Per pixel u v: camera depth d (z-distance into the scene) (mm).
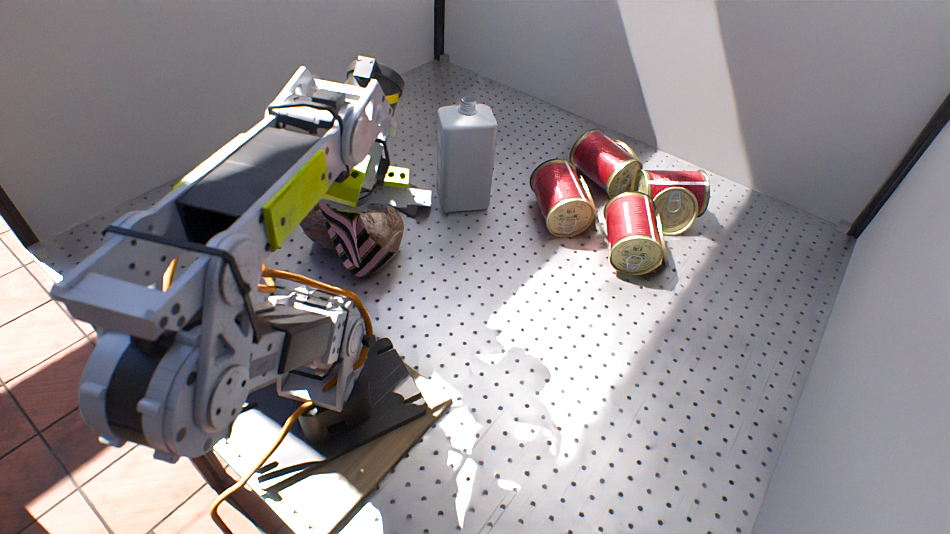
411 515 593
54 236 860
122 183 909
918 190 757
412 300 816
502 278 863
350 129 444
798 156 1002
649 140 1177
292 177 378
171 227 350
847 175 967
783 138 1002
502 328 790
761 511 613
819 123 950
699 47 1007
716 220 1010
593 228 968
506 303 828
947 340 407
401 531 580
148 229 334
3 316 1818
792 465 600
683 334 806
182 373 309
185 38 879
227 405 341
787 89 953
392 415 655
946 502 295
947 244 523
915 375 426
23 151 770
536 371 740
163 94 894
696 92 1057
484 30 1292
